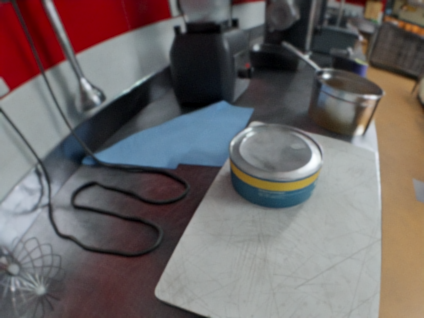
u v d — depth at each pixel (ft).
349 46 2.833
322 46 2.984
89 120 1.327
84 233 1.121
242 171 0.995
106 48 1.191
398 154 6.201
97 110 1.368
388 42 9.530
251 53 2.306
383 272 4.190
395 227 4.742
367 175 1.311
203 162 1.385
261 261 1.003
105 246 1.082
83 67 1.110
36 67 0.823
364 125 1.536
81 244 1.061
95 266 1.025
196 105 1.811
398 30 8.698
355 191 1.233
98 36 1.079
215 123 1.630
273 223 1.102
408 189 5.407
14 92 0.779
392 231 4.682
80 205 1.196
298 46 2.457
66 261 1.034
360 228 1.105
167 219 1.166
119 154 1.446
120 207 1.209
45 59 0.847
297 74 2.304
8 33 0.599
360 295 0.935
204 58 1.393
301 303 0.916
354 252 1.036
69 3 0.776
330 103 1.432
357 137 1.613
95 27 1.019
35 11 0.649
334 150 1.419
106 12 1.020
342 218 1.131
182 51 1.364
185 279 0.954
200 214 1.121
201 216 1.115
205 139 1.516
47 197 1.224
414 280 4.116
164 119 1.694
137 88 1.629
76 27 0.905
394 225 4.768
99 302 0.938
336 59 2.388
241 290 0.938
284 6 1.755
